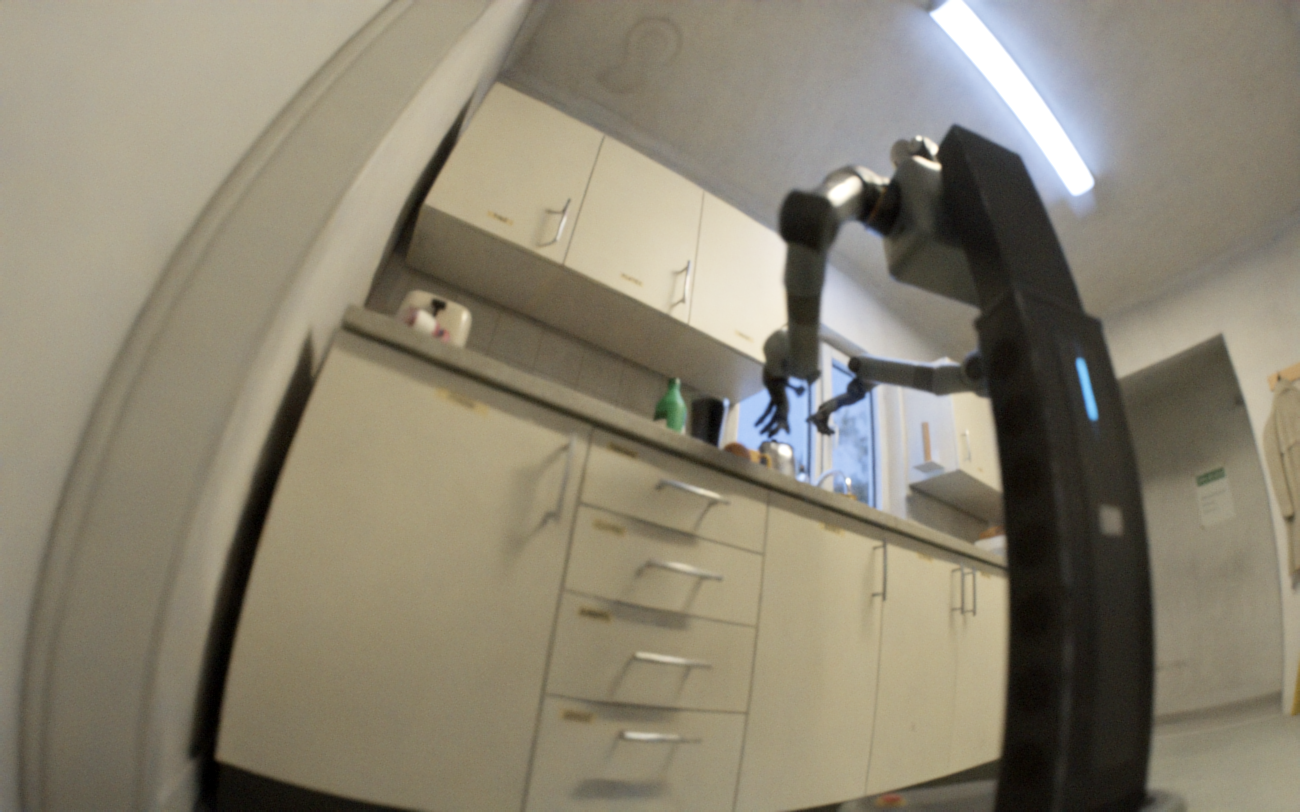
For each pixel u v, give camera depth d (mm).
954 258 886
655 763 857
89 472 375
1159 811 290
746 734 969
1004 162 818
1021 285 635
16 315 226
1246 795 455
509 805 709
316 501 733
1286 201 1300
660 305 1592
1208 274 1925
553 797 749
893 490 2532
